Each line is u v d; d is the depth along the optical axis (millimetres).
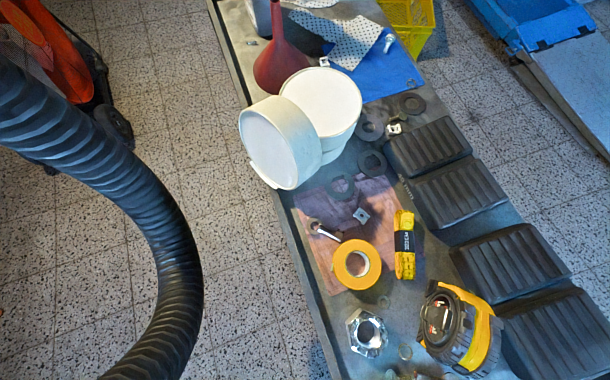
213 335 1070
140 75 1550
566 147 1427
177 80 1544
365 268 339
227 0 528
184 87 1526
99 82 1479
